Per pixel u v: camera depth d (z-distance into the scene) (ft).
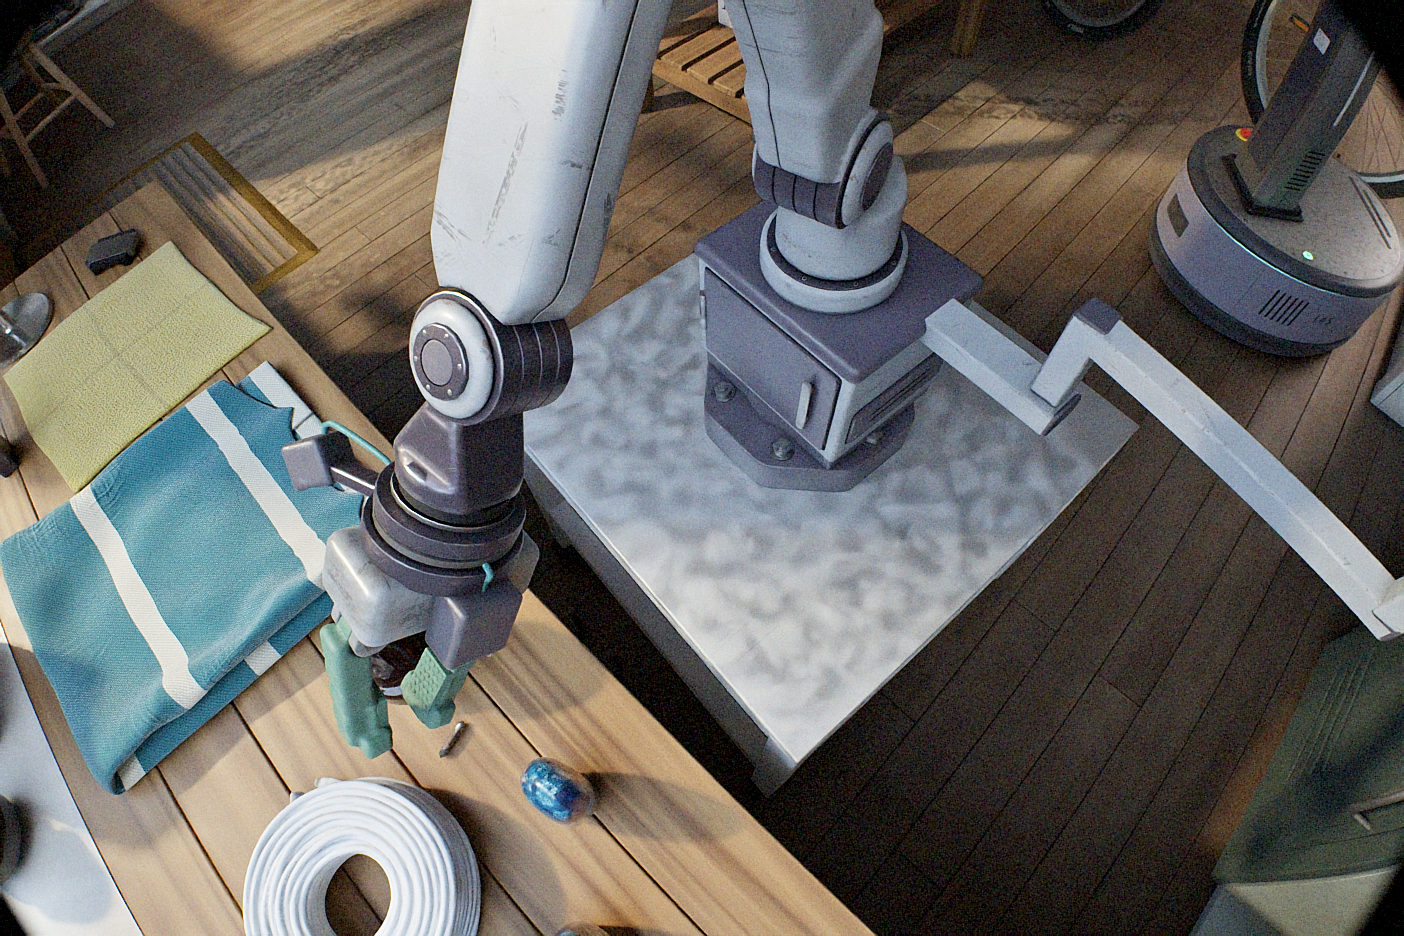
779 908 1.630
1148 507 4.073
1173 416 1.385
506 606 0.977
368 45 6.977
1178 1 7.127
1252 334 4.379
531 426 2.578
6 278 4.913
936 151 5.717
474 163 0.722
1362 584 1.157
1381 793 2.175
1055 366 1.609
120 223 2.991
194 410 2.260
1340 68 3.176
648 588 2.261
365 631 0.919
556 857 1.702
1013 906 3.102
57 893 1.635
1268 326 4.281
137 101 6.858
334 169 5.922
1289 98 3.649
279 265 5.333
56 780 1.796
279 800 1.777
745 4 0.984
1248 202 4.125
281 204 5.732
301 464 1.053
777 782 2.597
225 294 2.704
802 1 0.939
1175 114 5.989
